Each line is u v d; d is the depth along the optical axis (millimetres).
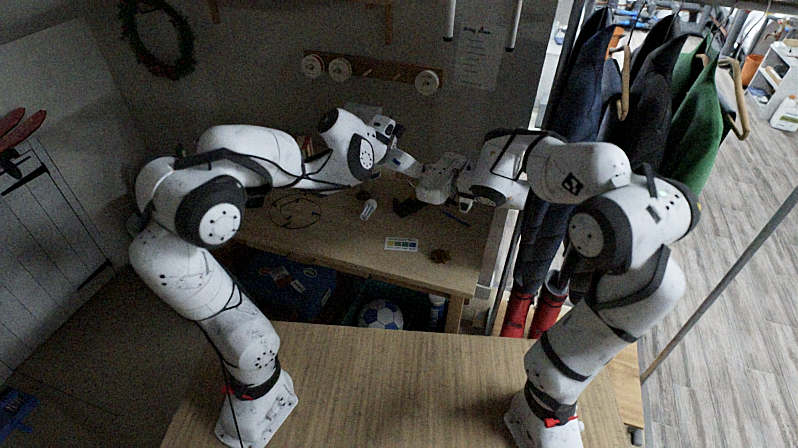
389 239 1394
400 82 1513
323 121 949
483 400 1099
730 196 2806
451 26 1281
